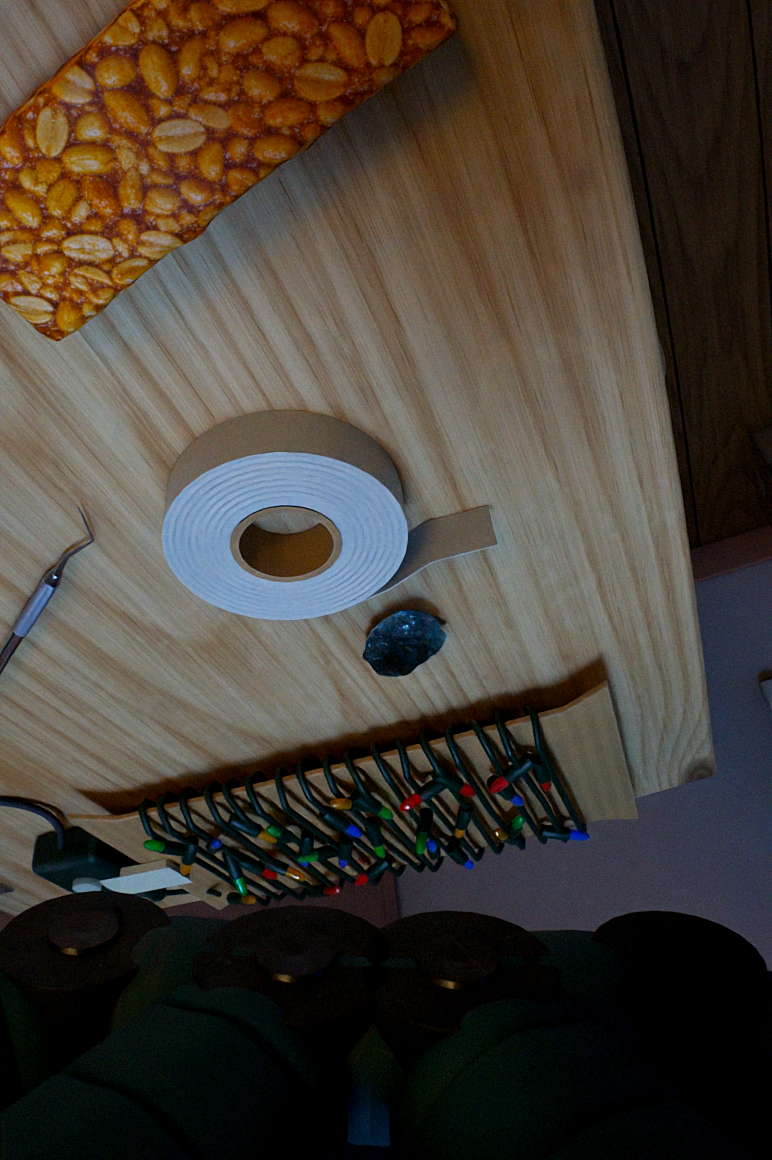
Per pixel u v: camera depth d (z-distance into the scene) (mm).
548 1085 53
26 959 67
